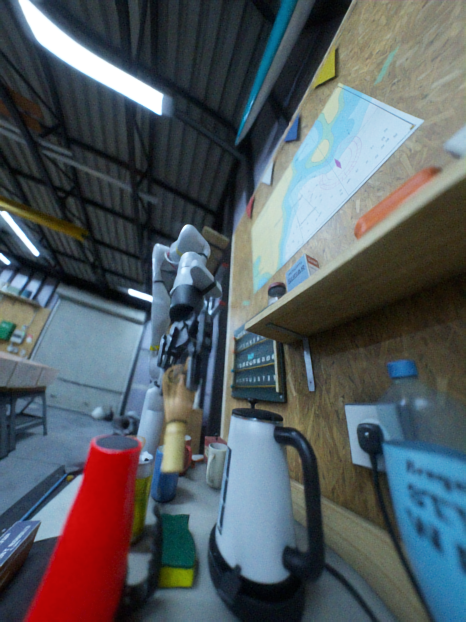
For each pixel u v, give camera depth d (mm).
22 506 688
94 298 4813
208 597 155
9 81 1674
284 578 156
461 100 198
